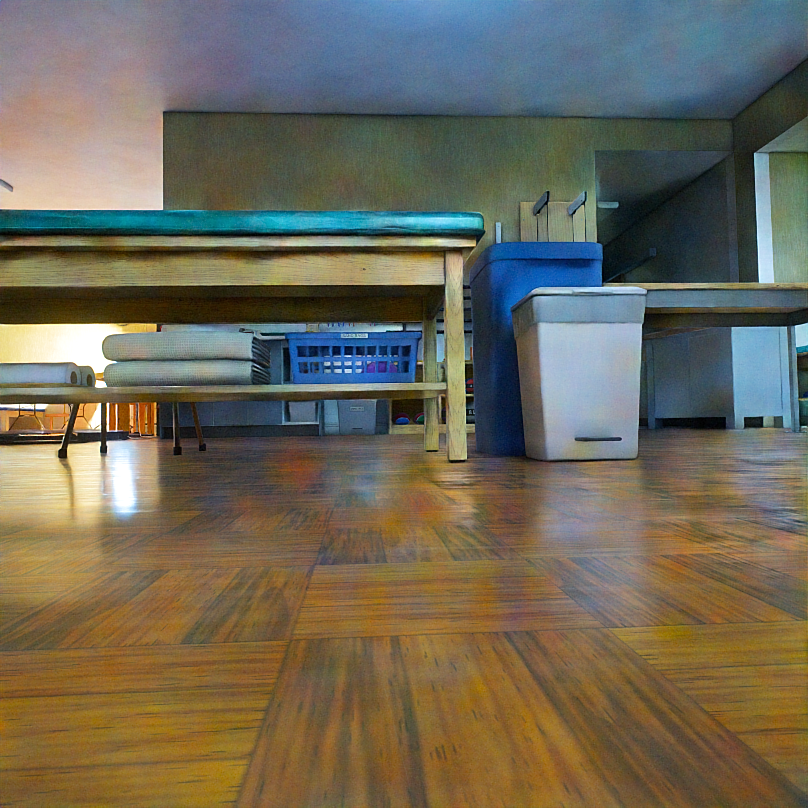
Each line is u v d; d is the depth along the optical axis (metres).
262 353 1.826
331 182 5.777
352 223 1.480
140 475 1.287
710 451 1.820
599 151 5.983
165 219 1.454
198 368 1.600
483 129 5.888
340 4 4.291
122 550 0.507
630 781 0.172
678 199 7.091
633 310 1.496
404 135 5.838
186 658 0.269
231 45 4.733
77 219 1.441
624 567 0.420
